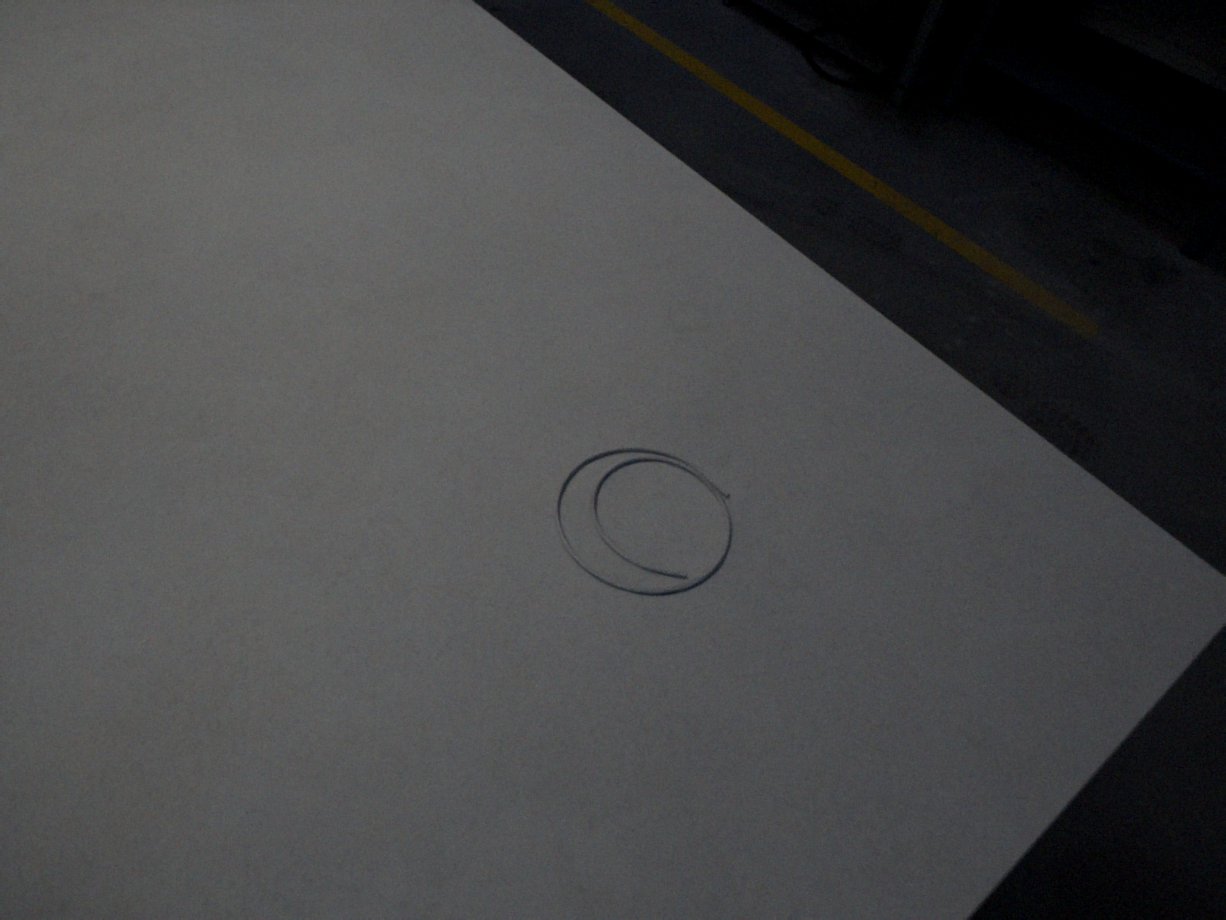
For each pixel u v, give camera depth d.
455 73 0.883
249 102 0.812
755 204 2.171
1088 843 1.221
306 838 0.406
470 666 0.470
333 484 0.539
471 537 0.523
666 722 0.460
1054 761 0.466
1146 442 1.753
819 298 0.703
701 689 0.474
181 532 0.506
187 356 0.597
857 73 2.686
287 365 0.600
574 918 0.395
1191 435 1.779
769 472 0.579
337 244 0.690
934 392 0.644
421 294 0.661
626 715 0.460
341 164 0.761
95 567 0.486
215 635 0.467
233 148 0.761
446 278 0.676
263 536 0.510
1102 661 0.509
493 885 0.401
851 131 2.451
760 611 0.509
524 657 0.476
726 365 0.642
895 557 0.543
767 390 0.629
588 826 0.422
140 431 0.551
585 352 0.637
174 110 0.791
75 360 0.585
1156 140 2.186
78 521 0.505
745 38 2.770
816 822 0.433
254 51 0.873
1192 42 2.520
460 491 0.545
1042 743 0.472
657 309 0.675
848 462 0.591
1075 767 0.465
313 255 0.678
